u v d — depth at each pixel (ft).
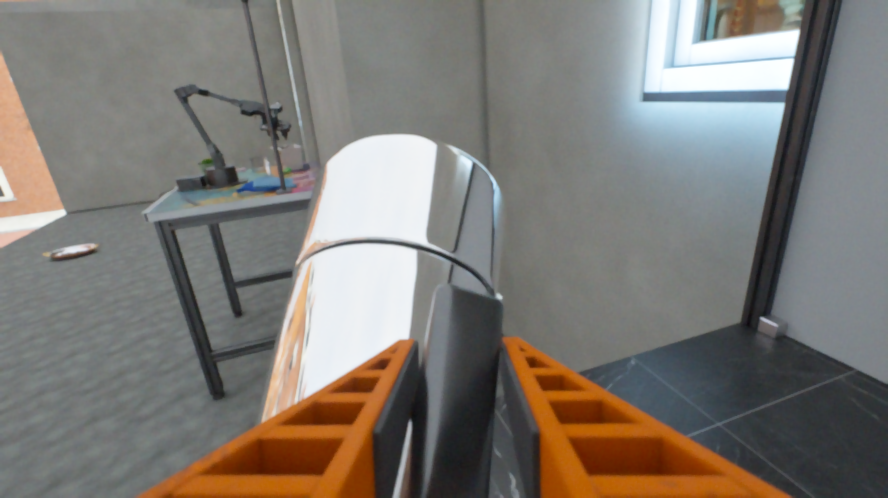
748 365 2.130
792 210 2.177
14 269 11.998
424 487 0.239
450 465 0.248
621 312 4.070
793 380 2.007
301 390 0.399
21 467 5.135
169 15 17.520
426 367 0.277
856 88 1.857
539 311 5.639
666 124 3.189
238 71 18.960
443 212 0.525
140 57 17.616
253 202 5.352
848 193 1.952
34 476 4.991
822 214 2.067
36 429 5.744
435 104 5.782
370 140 0.588
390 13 5.240
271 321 8.066
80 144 17.821
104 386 6.536
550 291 5.270
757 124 2.567
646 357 2.249
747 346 2.273
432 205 0.524
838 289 2.059
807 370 2.064
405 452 0.259
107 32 17.012
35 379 6.850
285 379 0.419
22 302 9.783
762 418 1.807
